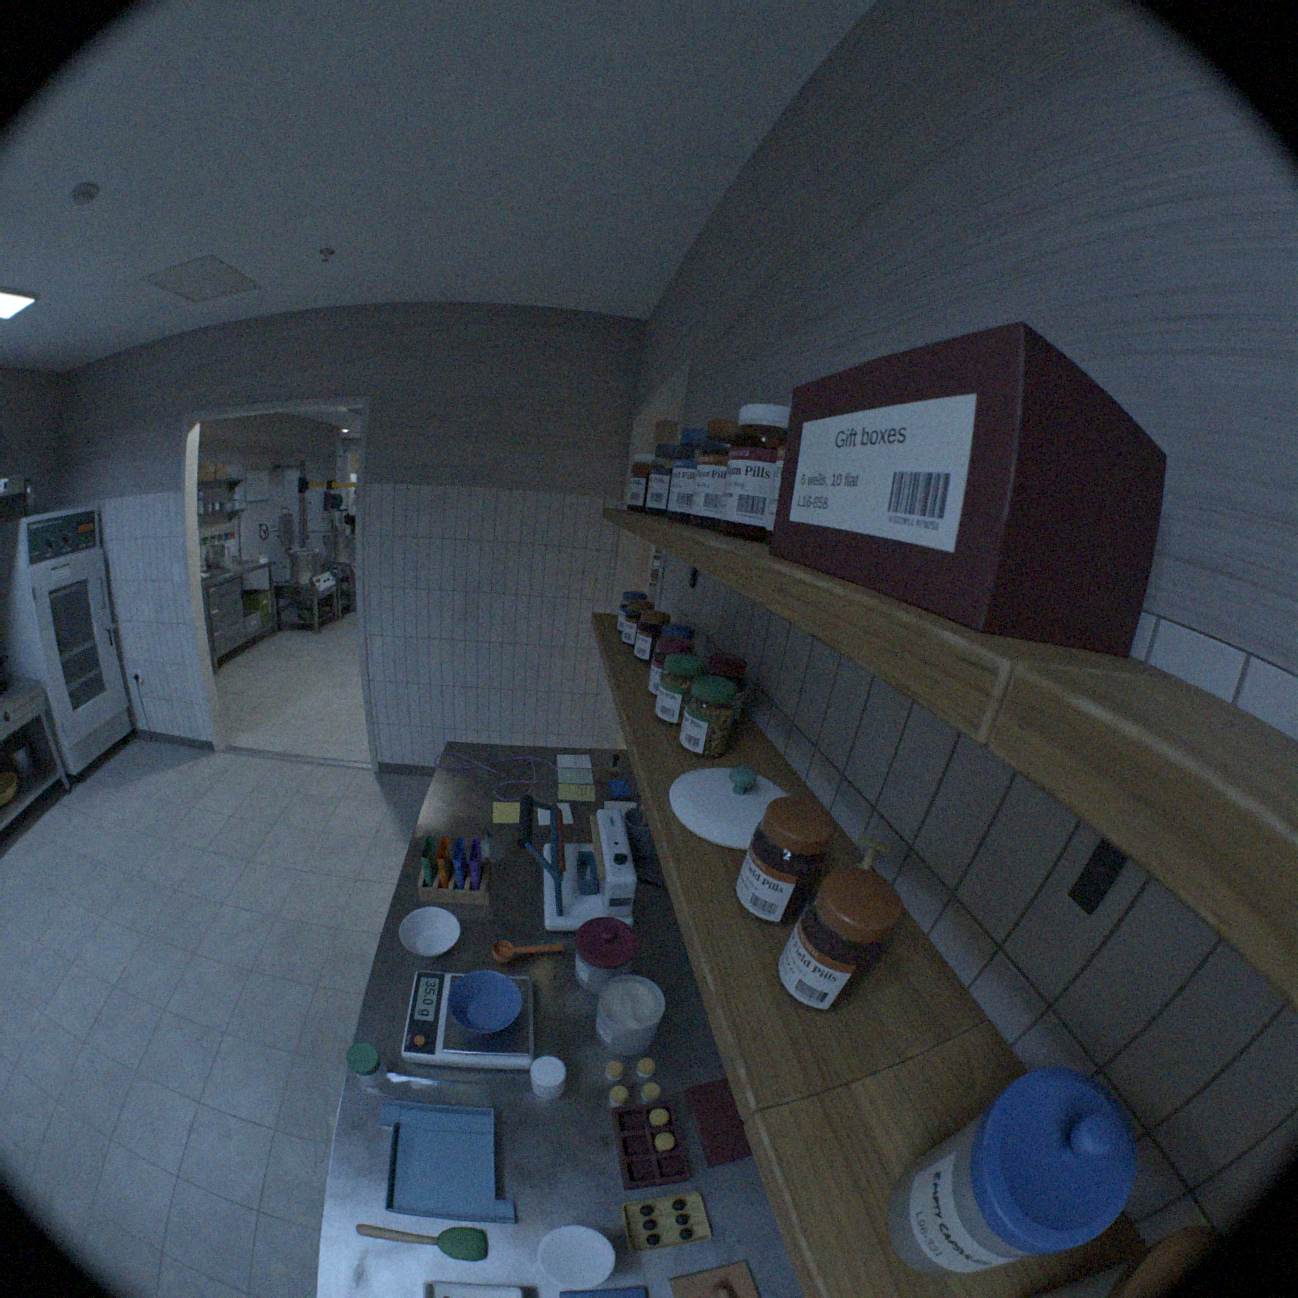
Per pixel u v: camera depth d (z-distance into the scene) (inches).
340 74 13.79
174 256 31.23
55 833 46.13
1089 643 6.43
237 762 91.22
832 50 13.18
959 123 8.38
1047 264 7.97
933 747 14.84
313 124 18.98
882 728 17.78
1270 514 3.57
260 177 23.84
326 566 201.32
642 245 50.88
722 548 13.51
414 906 32.68
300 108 16.09
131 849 54.90
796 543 11.10
